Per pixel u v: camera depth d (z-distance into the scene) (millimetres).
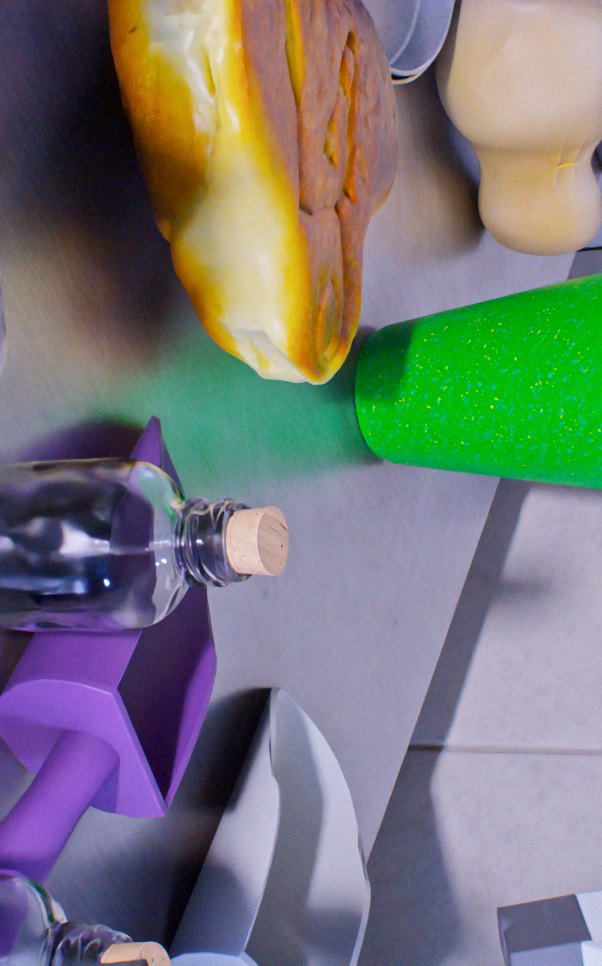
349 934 608
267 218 550
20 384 536
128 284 584
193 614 574
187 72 523
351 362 708
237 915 563
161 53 524
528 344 667
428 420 691
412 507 746
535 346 665
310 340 572
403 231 750
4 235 532
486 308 691
